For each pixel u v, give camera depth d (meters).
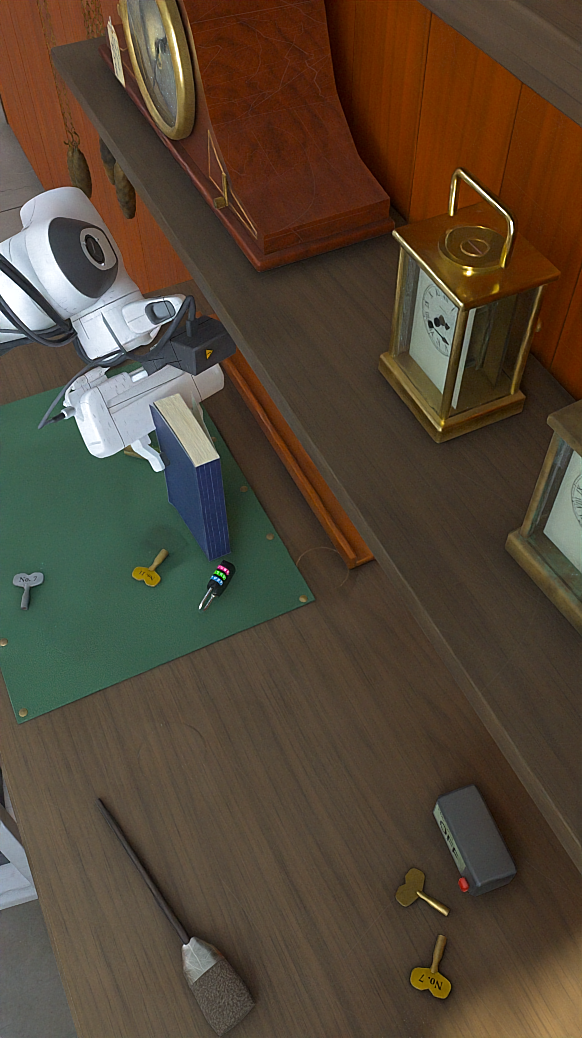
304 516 1.110
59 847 0.866
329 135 0.771
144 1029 0.771
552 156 0.590
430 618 0.547
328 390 0.668
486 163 0.661
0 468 1.160
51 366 1.281
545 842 0.863
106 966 0.801
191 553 1.074
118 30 0.941
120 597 1.037
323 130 0.769
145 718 0.947
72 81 0.963
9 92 2.986
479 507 0.598
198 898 0.836
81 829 0.877
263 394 1.224
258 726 0.940
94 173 2.107
